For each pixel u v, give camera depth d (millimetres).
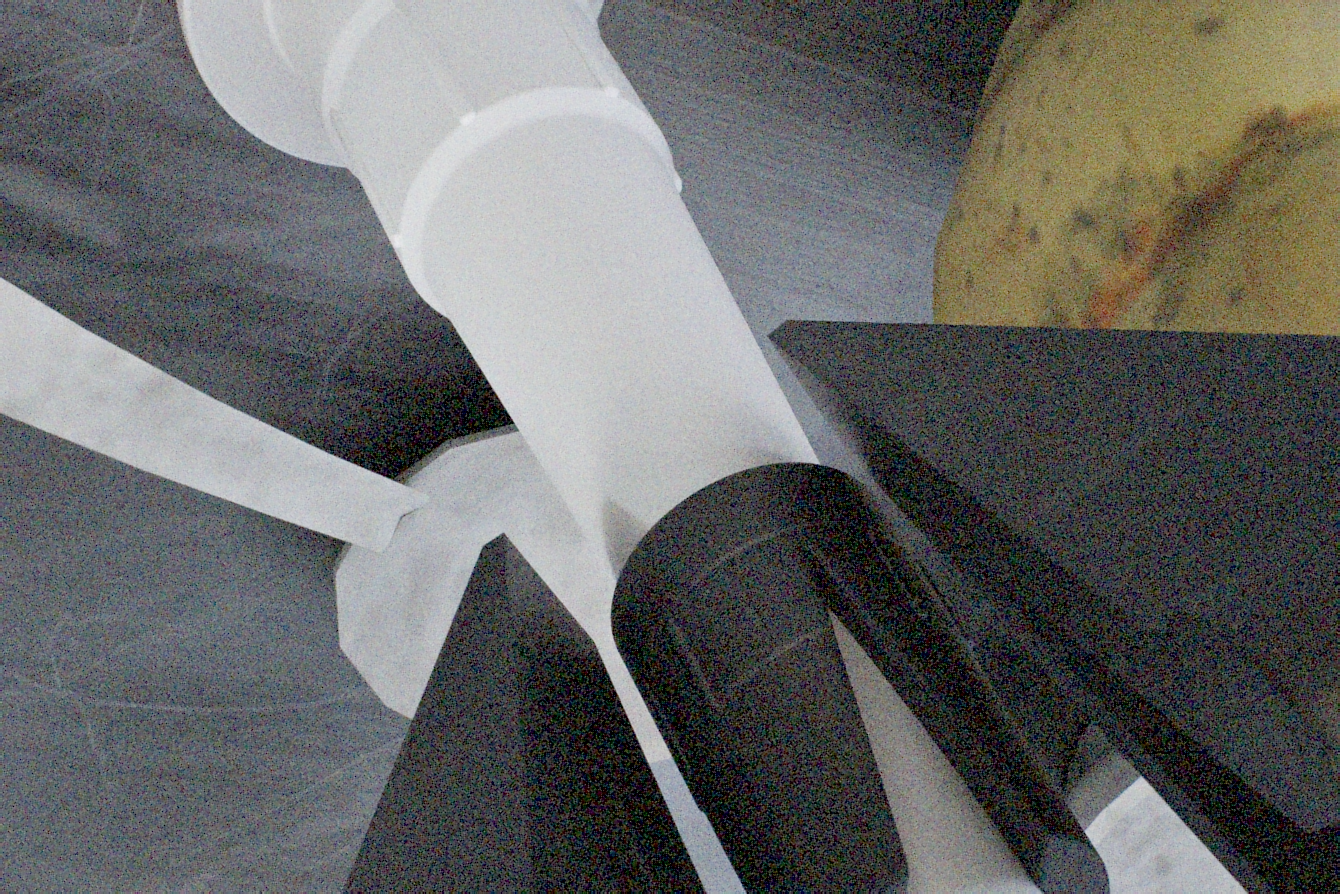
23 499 251
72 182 233
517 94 198
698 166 255
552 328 186
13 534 253
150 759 276
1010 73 223
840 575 164
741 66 250
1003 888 153
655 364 181
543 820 142
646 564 170
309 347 252
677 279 187
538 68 200
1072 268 210
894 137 261
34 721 267
